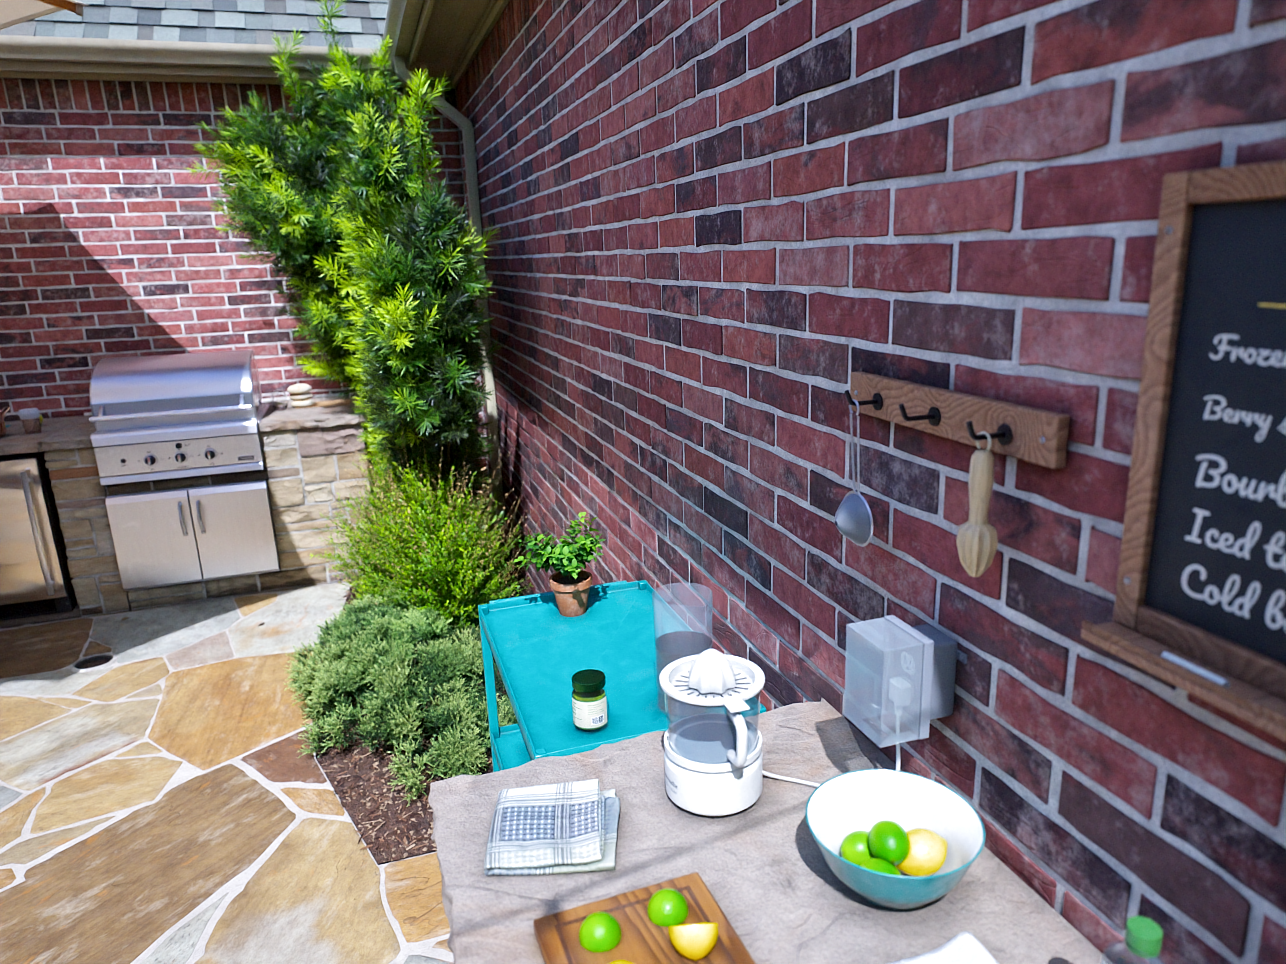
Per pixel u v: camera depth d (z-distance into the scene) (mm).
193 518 4602
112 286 4955
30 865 2679
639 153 2226
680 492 2222
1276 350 723
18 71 4572
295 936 2354
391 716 3102
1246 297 742
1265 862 802
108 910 2475
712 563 2065
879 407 1274
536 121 3298
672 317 2131
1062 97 920
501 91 3897
